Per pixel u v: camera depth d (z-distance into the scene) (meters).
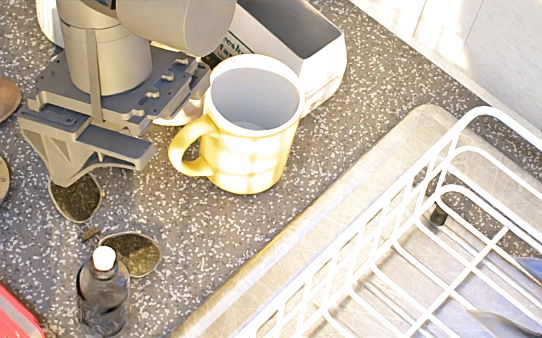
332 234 0.955
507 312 0.942
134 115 0.770
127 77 0.772
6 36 1.028
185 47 0.696
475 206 0.992
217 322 0.896
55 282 0.900
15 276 0.898
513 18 0.981
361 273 0.916
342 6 1.102
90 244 0.922
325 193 0.975
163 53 0.811
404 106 1.044
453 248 0.970
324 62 0.977
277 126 0.983
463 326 0.930
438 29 1.054
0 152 0.960
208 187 0.967
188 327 0.889
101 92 0.775
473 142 1.026
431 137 1.025
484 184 1.004
